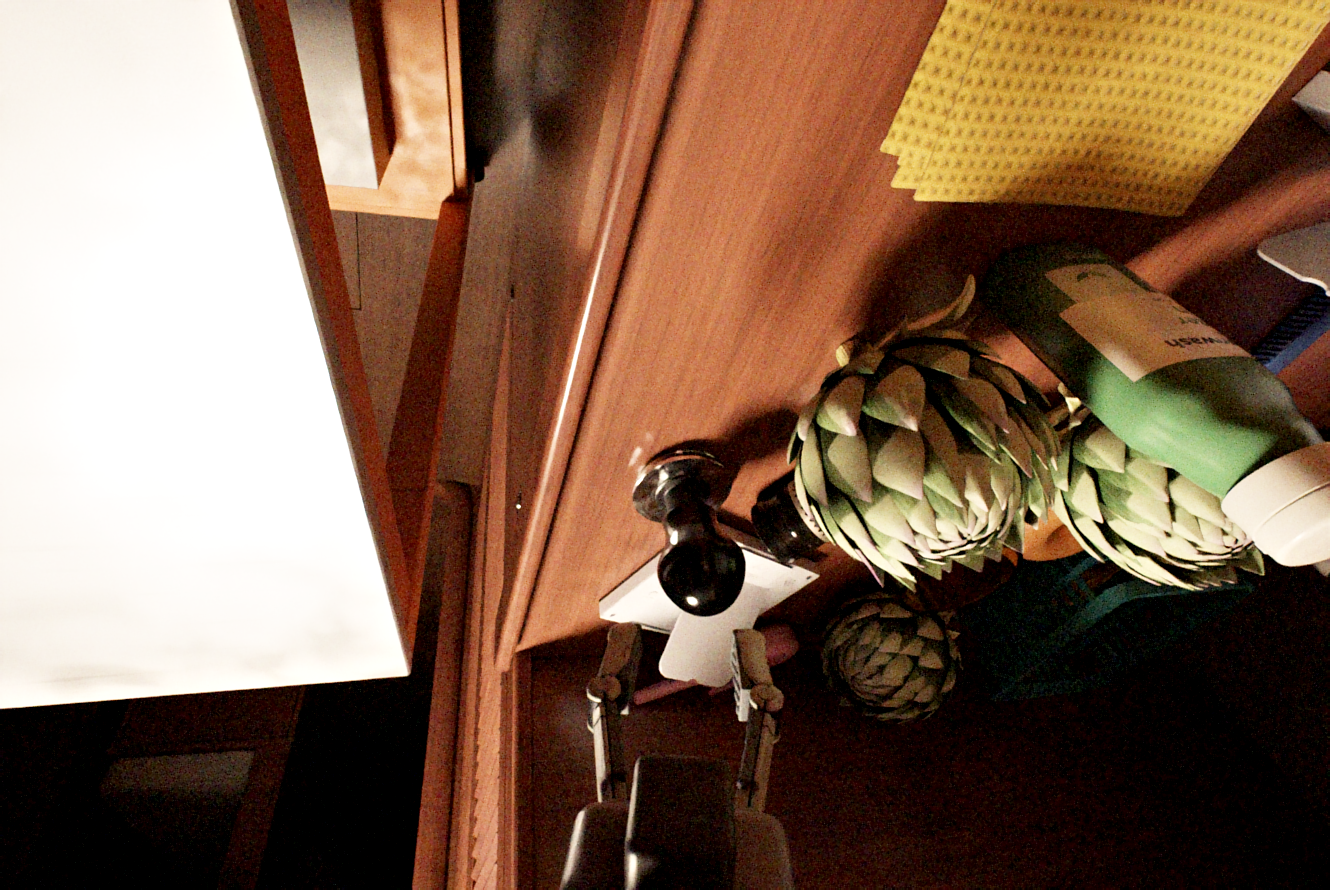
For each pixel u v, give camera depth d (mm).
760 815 152
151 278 200
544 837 429
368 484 299
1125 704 691
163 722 1738
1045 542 444
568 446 314
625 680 212
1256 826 622
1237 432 209
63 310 202
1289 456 198
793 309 301
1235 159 282
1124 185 268
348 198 861
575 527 399
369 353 1298
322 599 344
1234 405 214
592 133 369
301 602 343
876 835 499
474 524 1555
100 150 172
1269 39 232
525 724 468
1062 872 525
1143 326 242
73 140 169
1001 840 529
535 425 508
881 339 298
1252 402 215
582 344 268
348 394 262
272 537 300
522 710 475
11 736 1693
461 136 839
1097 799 588
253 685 400
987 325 331
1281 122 272
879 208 269
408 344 1298
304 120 211
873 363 243
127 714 1726
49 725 1735
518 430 655
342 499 289
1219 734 701
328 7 629
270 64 181
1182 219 302
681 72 217
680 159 239
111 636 335
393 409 1416
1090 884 524
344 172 745
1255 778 669
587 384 287
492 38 934
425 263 1175
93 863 1856
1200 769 655
